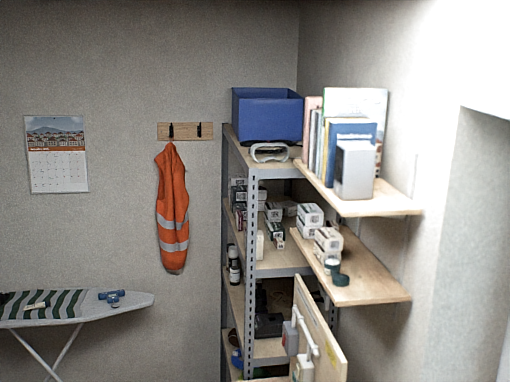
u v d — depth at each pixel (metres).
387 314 1.806
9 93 2.678
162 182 2.934
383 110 1.723
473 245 1.473
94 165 2.863
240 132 2.454
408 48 1.598
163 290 3.160
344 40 2.147
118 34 2.685
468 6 1.284
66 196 2.887
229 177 2.886
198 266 3.153
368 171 1.535
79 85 2.726
